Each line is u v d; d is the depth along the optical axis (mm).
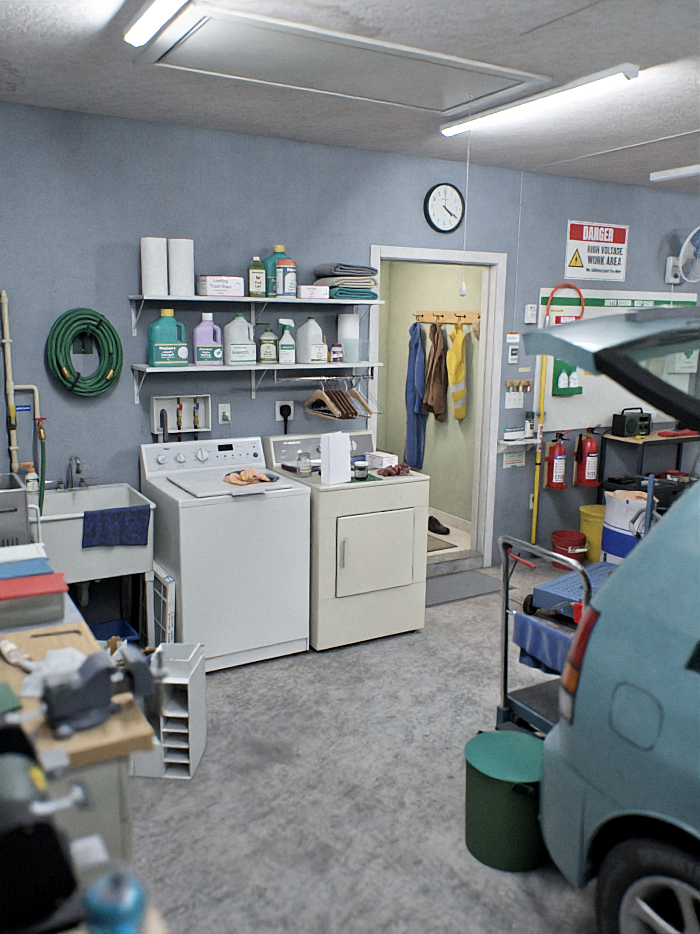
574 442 5960
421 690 3822
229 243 4383
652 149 4578
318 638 4161
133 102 3707
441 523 6262
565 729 2129
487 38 2787
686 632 1820
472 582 5358
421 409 6585
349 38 2763
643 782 1873
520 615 2940
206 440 4367
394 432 7071
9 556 2550
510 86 3344
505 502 5720
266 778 3081
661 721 1828
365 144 4552
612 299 5875
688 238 5771
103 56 3043
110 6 2542
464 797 2978
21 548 2638
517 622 2945
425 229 4993
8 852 1167
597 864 2146
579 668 2072
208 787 3018
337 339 4818
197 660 3129
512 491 5736
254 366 4257
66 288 4005
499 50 2911
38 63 3141
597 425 5915
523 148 4600
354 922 2358
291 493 3967
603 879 2029
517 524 5816
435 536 6125
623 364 2127
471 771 2604
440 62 3007
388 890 2491
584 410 5929
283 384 4691
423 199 4948
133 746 1671
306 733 3416
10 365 3894
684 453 6614
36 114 3805
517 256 5386
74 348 4069
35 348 3982
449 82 3277
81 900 1338
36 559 2521
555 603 4649
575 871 2125
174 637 3932
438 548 5783
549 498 5931
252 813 2865
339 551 4116
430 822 2828
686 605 1836
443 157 4894
